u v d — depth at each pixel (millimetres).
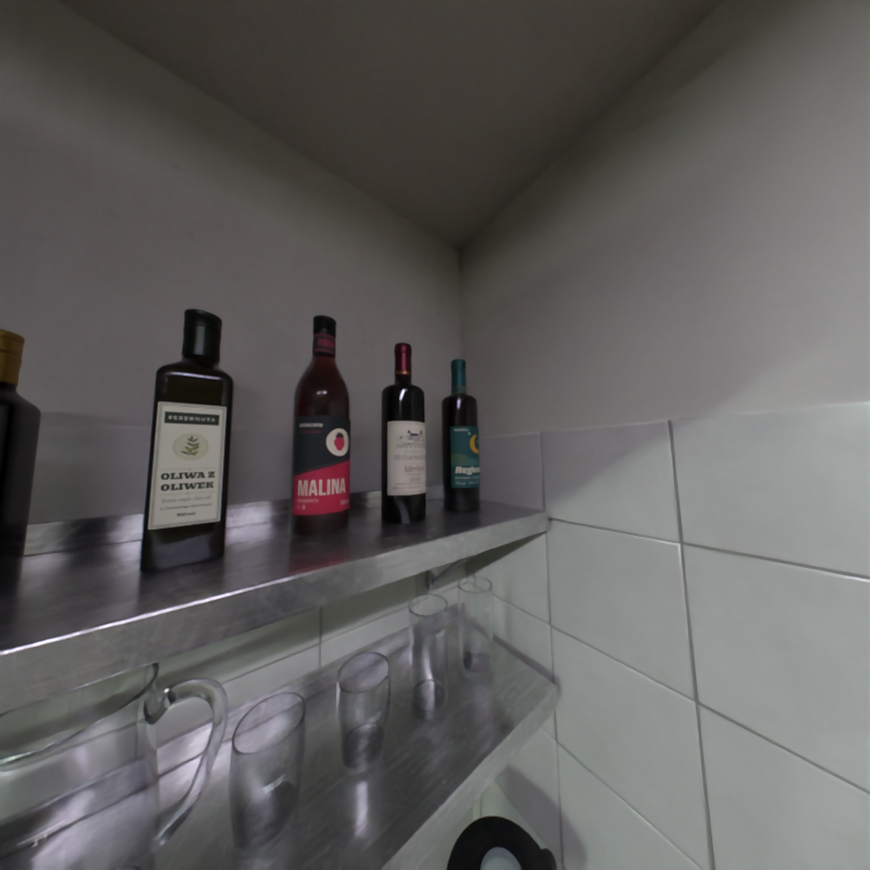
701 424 348
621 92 437
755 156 323
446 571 556
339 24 364
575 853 449
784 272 301
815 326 284
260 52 388
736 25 340
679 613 358
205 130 426
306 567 246
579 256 489
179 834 281
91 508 323
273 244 473
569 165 512
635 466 404
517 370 589
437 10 354
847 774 257
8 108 312
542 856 392
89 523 316
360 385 552
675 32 376
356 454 531
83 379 329
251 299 446
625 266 429
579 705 454
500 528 398
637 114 424
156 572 240
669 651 364
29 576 237
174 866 259
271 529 383
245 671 399
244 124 460
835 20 282
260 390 443
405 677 476
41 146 324
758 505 307
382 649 522
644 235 410
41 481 303
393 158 528
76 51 348
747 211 326
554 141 504
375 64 402
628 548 407
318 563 255
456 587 659
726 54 346
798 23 301
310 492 323
